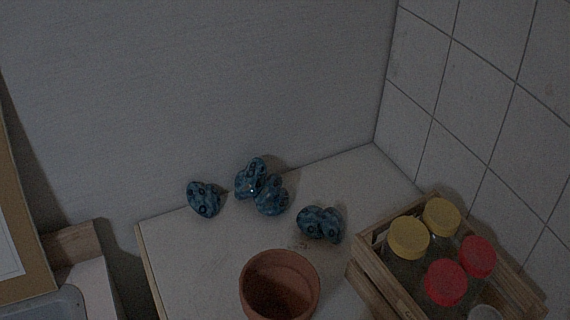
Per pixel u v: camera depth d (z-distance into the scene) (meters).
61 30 0.450
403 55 0.752
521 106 0.523
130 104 0.564
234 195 0.736
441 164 0.720
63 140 0.529
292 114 0.744
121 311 0.656
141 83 0.557
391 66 0.793
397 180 0.813
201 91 0.619
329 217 0.666
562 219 0.477
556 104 0.459
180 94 0.602
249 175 0.695
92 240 0.608
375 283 0.549
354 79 0.780
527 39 0.486
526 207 0.545
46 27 0.435
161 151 0.636
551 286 0.507
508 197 0.579
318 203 0.750
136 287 0.764
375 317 0.568
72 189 0.577
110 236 0.665
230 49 0.607
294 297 0.550
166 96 0.591
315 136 0.806
